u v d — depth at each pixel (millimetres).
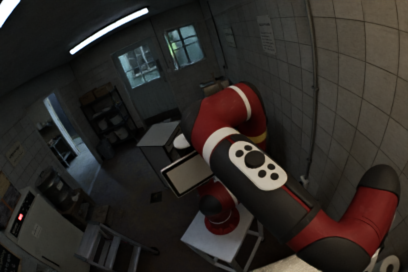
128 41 3123
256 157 240
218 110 384
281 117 1388
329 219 151
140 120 4119
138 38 3131
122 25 2568
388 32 229
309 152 1016
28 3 363
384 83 330
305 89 888
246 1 1111
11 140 1308
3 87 1008
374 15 250
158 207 2184
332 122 720
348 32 409
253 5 1043
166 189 2430
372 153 464
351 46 427
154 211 2141
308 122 970
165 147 1825
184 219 1931
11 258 431
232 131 318
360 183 185
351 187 633
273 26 939
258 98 430
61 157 3741
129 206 2315
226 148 281
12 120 1377
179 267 1417
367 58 372
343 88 567
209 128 334
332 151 775
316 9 511
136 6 1764
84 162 3904
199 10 3006
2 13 195
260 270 616
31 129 1763
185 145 558
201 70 3706
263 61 1341
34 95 1915
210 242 808
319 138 886
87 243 1071
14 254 495
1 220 595
